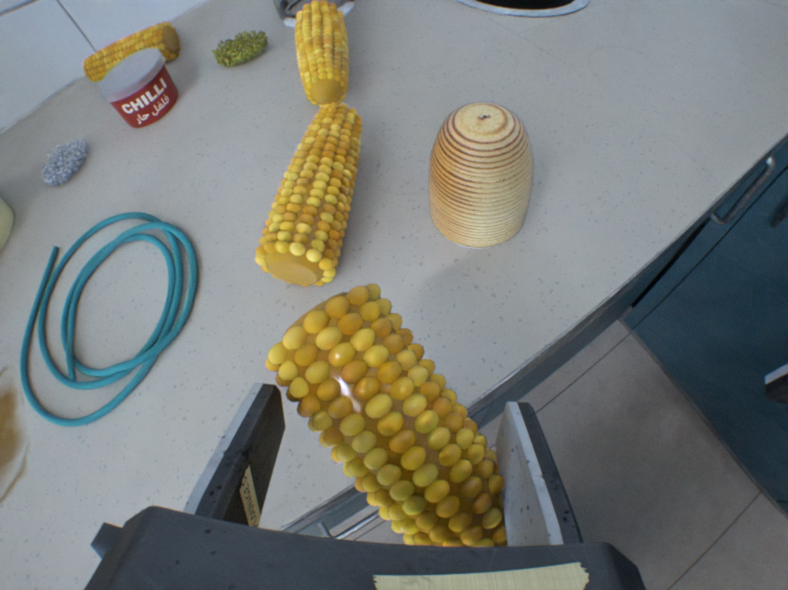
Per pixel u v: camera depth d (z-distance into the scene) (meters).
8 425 0.236
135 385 0.236
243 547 0.065
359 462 0.122
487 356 0.223
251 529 0.069
